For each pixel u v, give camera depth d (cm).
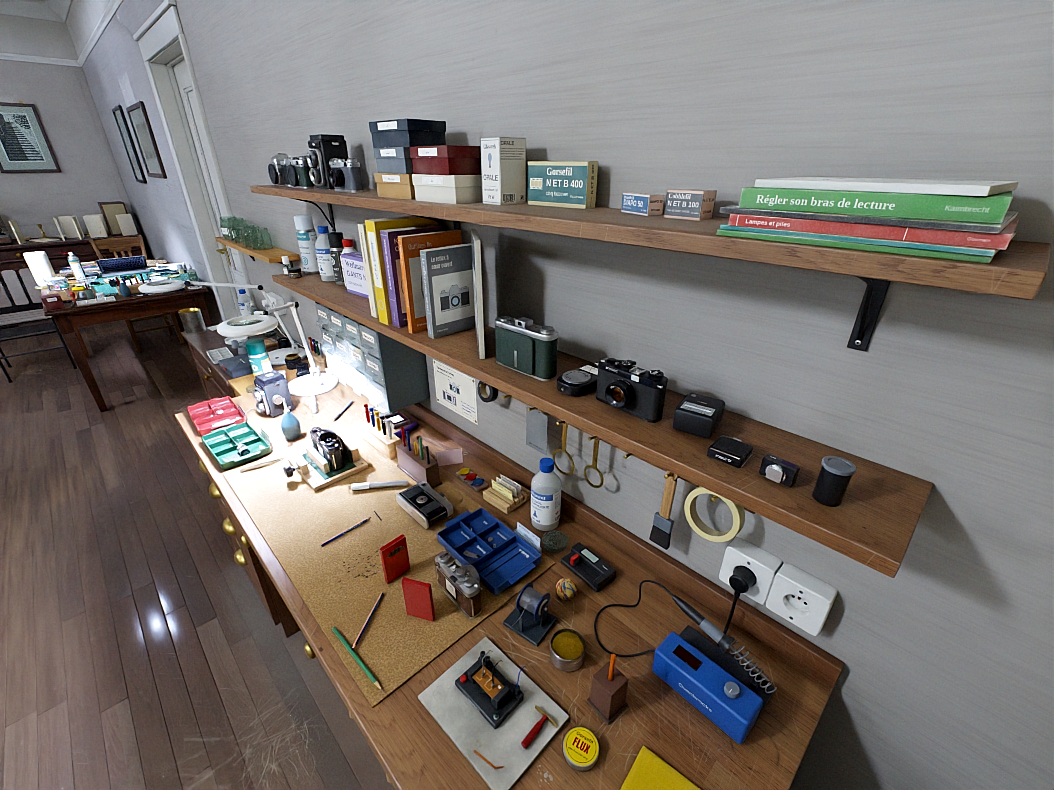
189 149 299.8
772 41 58.4
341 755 137.8
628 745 70.7
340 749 139.2
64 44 455.5
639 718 74.2
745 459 64.1
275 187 146.0
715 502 86.0
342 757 137.4
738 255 50.3
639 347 87.4
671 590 96.3
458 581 88.6
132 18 272.0
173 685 156.2
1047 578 55.5
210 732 143.4
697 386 81.2
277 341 233.1
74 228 482.4
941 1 47.4
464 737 71.0
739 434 71.2
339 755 137.8
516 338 88.4
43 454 279.1
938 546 62.6
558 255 94.6
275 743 140.7
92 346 441.8
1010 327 51.2
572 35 77.5
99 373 385.6
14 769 134.7
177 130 292.8
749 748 70.4
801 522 54.6
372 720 73.9
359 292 144.1
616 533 105.2
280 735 142.6
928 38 48.8
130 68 315.6
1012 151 47.1
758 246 48.5
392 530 111.3
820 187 45.4
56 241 461.9
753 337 71.6
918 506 56.4
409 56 108.3
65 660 164.0
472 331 114.3
